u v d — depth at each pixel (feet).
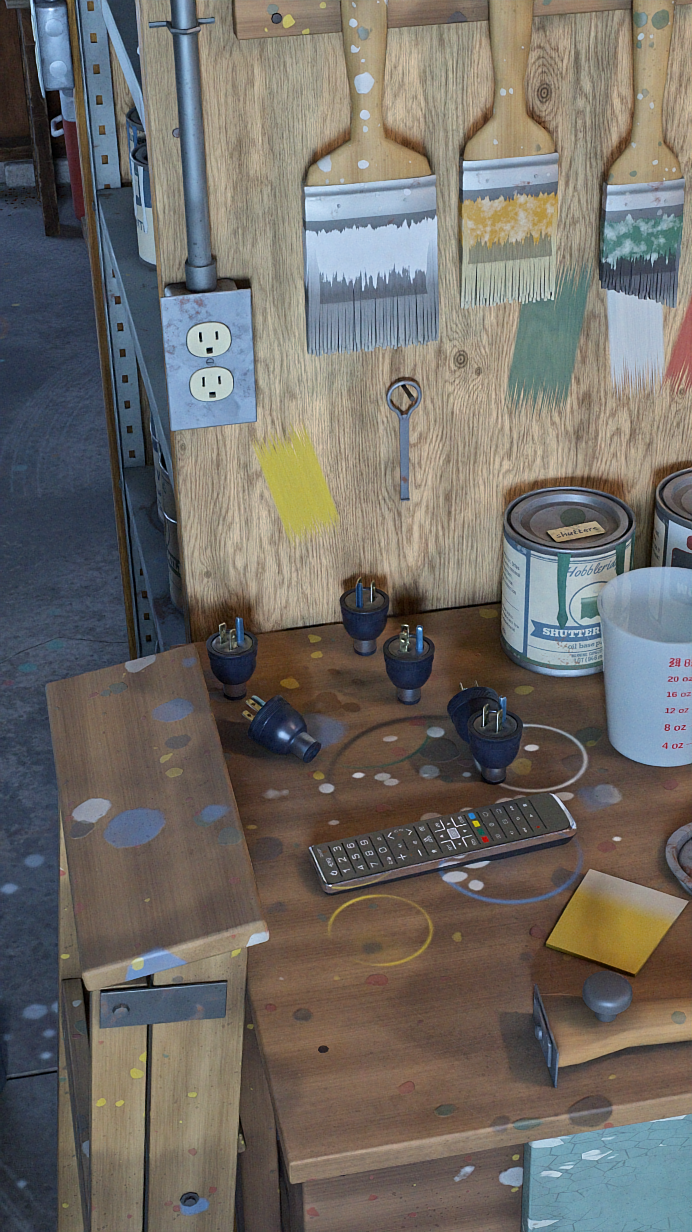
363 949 4.375
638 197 4.876
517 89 4.669
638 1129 4.052
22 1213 7.260
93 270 8.214
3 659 10.467
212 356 4.904
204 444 5.179
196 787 4.547
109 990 4.226
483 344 5.195
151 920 4.191
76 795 4.607
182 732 4.738
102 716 4.856
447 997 4.239
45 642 10.616
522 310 5.161
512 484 5.446
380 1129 3.920
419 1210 4.147
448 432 5.315
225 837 4.376
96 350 13.875
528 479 5.448
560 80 4.851
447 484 5.402
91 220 8.089
